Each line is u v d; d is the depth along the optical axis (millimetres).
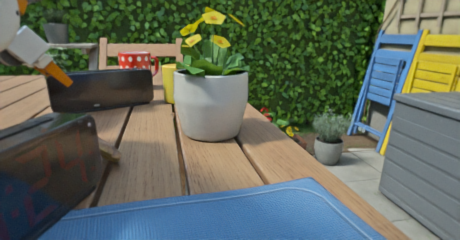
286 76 2491
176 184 287
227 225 225
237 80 373
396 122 1477
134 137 413
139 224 224
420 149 1337
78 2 2009
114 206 247
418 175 1355
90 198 261
